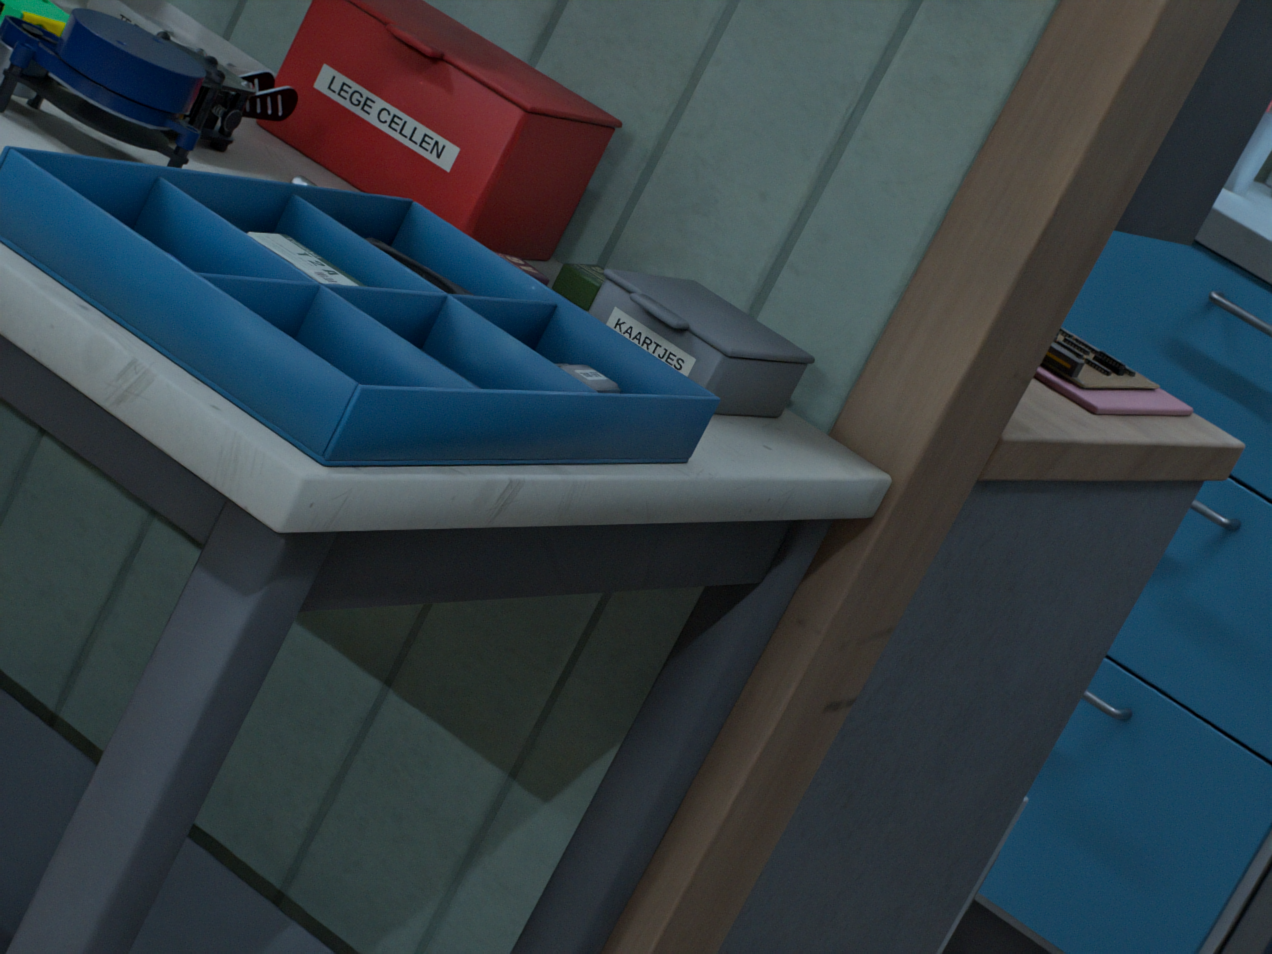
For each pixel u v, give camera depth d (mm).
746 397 1740
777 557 1769
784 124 1832
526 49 1907
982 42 1779
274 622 1348
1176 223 1946
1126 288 3630
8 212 1368
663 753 1802
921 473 1809
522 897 1913
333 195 1596
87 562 2053
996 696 2159
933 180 1792
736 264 1847
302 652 1981
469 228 1773
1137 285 3624
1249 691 3570
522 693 1912
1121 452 2077
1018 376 1850
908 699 2016
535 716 1909
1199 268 3591
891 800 2097
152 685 1353
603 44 1884
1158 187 1888
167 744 1350
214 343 1324
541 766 1907
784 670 1834
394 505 1350
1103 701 3608
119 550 2042
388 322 1494
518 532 1500
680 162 1862
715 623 1787
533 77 1842
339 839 1970
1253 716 3568
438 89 1777
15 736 1885
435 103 1778
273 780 1992
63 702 2065
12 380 1392
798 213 1830
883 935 2244
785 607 1802
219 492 1344
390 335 1413
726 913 1941
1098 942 3652
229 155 1727
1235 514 3576
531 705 1909
